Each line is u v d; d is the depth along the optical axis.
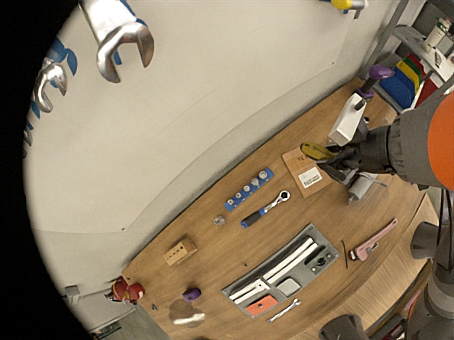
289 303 0.391
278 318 0.368
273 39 0.204
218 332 0.324
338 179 0.231
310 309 0.381
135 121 0.143
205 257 0.437
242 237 0.465
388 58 0.803
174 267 0.412
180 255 0.380
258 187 0.510
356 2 0.136
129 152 0.164
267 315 0.372
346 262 0.432
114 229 0.216
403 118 0.135
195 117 0.235
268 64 0.254
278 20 0.171
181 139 0.248
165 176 0.284
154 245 0.431
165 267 0.407
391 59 0.805
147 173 0.229
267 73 0.275
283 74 0.312
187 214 0.479
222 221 0.457
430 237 0.420
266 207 0.484
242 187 0.514
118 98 0.099
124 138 0.141
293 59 0.286
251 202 0.500
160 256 0.419
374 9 0.262
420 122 0.108
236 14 0.127
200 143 0.303
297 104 0.557
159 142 0.208
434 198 1.360
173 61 0.128
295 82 0.376
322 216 0.490
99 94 0.072
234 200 0.495
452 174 0.075
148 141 0.186
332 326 0.378
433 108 0.093
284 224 0.481
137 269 0.380
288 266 0.398
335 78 0.594
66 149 0.052
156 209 0.375
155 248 0.427
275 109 0.471
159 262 0.410
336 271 0.429
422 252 0.433
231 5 0.111
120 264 0.364
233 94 0.261
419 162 0.113
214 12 0.107
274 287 0.407
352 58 0.521
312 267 0.408
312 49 0.291
